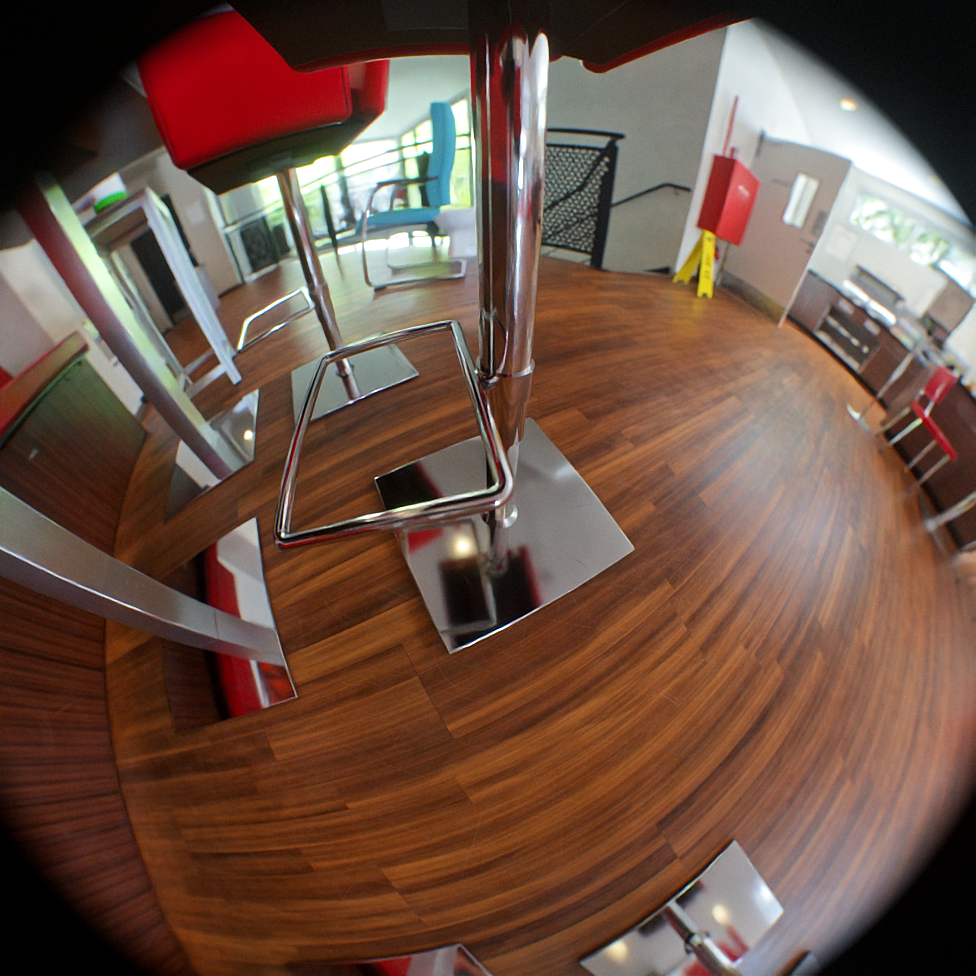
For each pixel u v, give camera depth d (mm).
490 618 497
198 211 1399
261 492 657
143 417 1021
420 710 427
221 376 1048
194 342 1573
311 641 481
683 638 464
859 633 360
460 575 536
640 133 910
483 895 222
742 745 322
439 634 484
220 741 342
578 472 660
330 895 192
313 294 599
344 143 290
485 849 283
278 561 563
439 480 639
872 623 358
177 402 539
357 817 307
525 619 506
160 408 505
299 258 496
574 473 643
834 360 1710
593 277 1486
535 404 775
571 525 581
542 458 664
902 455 788
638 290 1426
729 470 667
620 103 740
